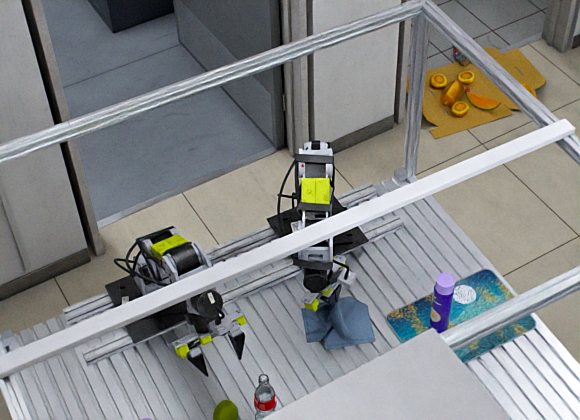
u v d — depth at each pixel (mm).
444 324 2412
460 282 2602
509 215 3893
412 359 1444
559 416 2333
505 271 3700
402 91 4132
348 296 2555
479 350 2455
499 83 2249
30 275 3634
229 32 4071
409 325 2510
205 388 2407
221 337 2494
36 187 3394
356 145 4176
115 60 4587
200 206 3949
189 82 2243
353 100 4000
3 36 2953
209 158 4135
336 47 3751
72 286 3680
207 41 4332
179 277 2018
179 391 2388
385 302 2562
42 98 3172
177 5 4471
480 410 1385
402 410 1387
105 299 2544
